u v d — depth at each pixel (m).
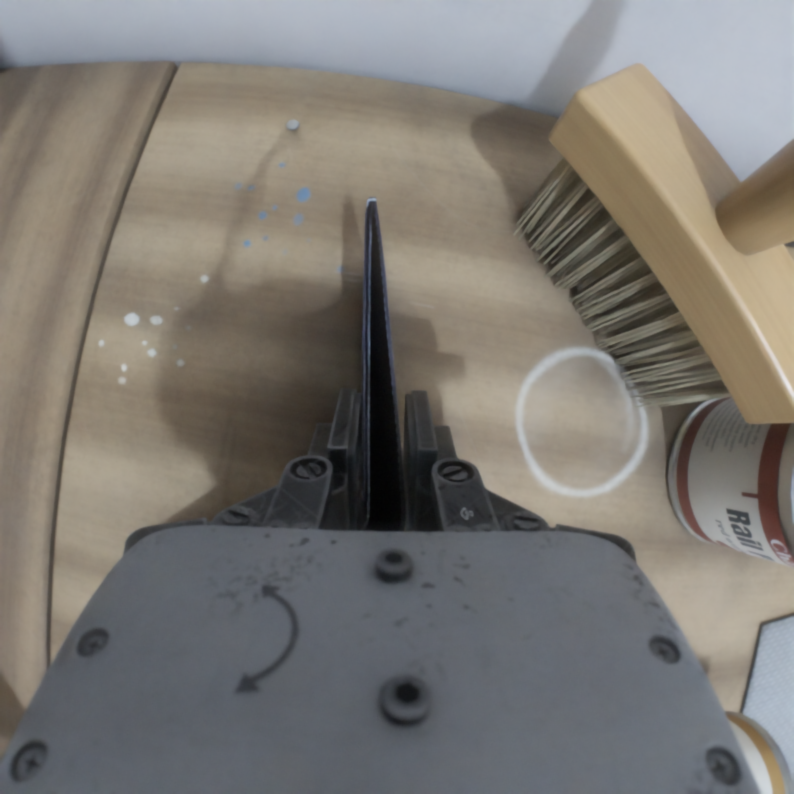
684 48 0.169
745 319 0.123
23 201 0.211
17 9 0.175
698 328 0.145
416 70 0.230
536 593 0.063
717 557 0.220
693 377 0.172
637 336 0.199
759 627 0.218
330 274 0.220
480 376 0.220
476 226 0.228
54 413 0.201
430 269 0.224
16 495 0.195
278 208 0.221
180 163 0.220
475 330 0.222
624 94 0.126
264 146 0.224
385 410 0.165
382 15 0.192
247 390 0.211
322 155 0.226
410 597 0.062
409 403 0.140
